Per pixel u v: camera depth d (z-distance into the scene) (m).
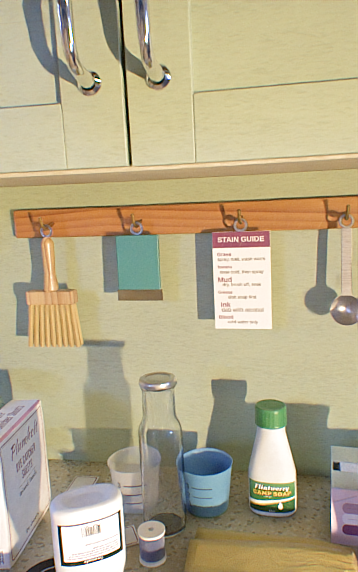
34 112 0.446
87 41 0.426
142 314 0.752
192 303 0.734
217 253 0.673
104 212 0.720
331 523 0.595
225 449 0.762
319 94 0.398
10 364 0.809
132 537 0.623
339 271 0.686
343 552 0.551
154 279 0.693
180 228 0.702
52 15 0.436
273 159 0.432
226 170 0.526
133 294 0.704
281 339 0.717
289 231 0.690
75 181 0.648
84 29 0.425
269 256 0.660
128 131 0.442
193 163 0.433
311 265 0.692
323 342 0.706
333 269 0.687
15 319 0.794
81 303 0.768
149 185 0.717
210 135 0.420
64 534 0.432
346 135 0.399
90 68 0.429
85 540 0.435
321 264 0.689
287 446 0.644
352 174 0.663
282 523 0.639
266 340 0.722
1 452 0.565
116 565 0.452
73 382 0.793
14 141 0.454
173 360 0.754
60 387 0.799
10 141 0.454
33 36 0.442
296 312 0.707
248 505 0.678
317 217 0.665
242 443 0.755
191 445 0.772
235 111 0.413
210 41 0.415
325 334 0.704
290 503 0.647
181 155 0.427
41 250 0.766
